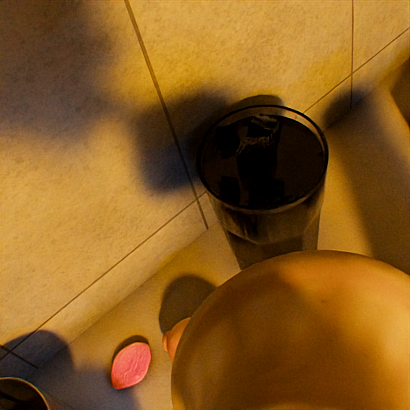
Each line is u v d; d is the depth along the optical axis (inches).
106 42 10.27
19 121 10.01
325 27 15.13
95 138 11.80
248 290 4.76
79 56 10.04
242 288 4.81
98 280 15.37
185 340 5.07
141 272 16.72
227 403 3.42
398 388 3.51
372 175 17.74
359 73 18.44
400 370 3.73
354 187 17.62
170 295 16.74
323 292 4.39
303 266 4.65
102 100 11.22
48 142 10.90
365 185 17.57
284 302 4.43
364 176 17.79
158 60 11.59
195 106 13.49
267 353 3.88
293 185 12.49
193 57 12.28
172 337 14.13
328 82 17.30
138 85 11.67
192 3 11.11
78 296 15.17
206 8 11.49
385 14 17.09
